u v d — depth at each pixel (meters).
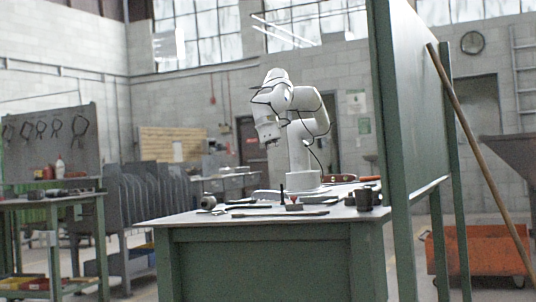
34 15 12.458
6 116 4.951
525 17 8.074
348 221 1.348
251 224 1.447
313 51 9.321
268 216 1.514
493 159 8.248
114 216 4.753
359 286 1.377
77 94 13.483
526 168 3.920
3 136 4.891
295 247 1.500
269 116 1.852
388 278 4.632
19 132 4.893
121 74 15.083
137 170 5.121
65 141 4.693
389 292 4.183
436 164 2.175
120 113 14.903
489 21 8.261
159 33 14.646
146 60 15.161
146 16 15.259
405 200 1.323
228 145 14.203
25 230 9.599
